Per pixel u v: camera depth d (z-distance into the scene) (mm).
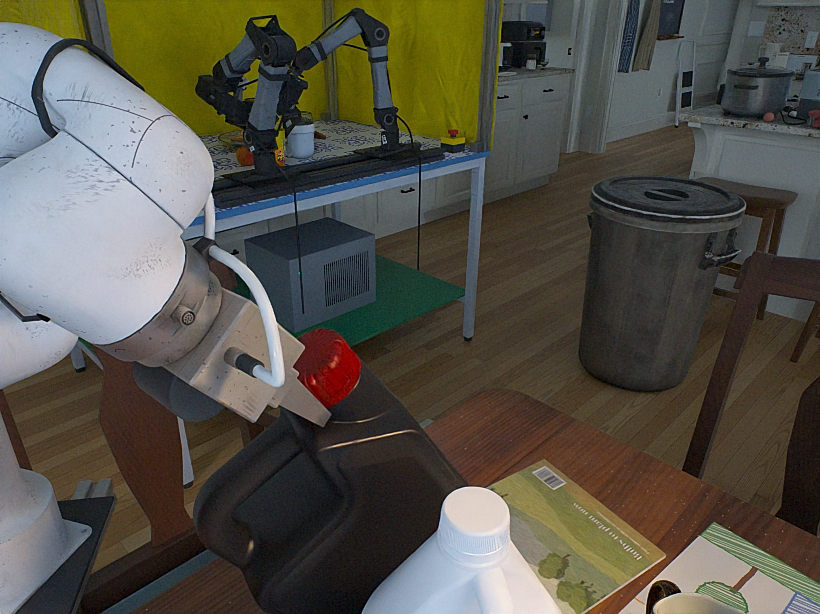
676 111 7600
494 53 2236
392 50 2627
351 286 2472
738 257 3098
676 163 5937
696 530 780
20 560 615
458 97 2455
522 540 755
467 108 2423
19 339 583
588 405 2332
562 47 6201
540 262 3622
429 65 2505
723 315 3022
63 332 608
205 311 353
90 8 1299
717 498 829
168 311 329
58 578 650
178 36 2397
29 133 330
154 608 671
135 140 293
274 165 1813
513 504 809
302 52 1904
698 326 2307
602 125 6158
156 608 671
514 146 4575
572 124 6181
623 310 2266
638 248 2140
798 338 2819
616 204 2142
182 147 306
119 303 309
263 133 1748
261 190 1751
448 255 3709
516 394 1046
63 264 284
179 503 1095
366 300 2561
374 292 2580
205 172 319
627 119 6999
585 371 2548
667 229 2048
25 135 329
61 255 282
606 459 899
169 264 326
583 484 851
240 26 2568
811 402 1053
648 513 804
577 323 2932
